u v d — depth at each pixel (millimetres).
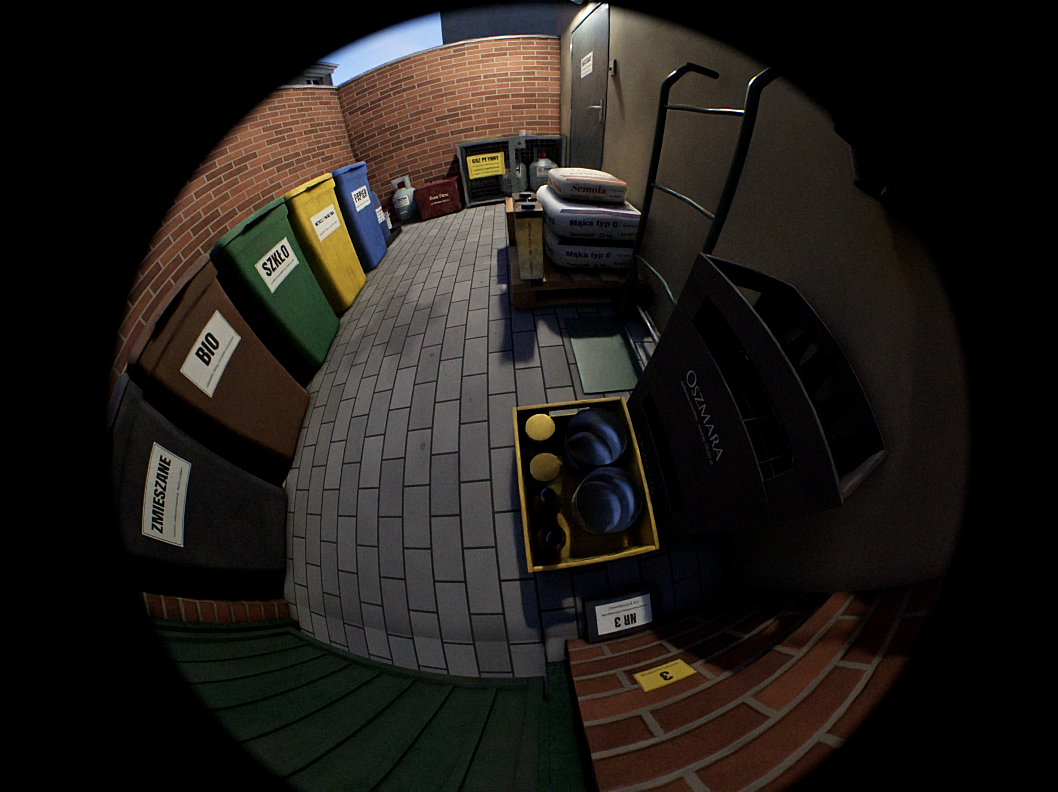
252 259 334
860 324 151
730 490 306
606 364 892
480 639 538
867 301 115
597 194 668
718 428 329
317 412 855
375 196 1184
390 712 229
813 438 155
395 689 326
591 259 872
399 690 321
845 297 165
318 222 634
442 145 1236
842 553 206
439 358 933
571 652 452
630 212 695
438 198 1610
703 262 271
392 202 1714
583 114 737
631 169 686
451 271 1229
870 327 128
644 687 247
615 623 504
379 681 340
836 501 120
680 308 370
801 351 326
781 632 212
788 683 90
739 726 75
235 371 407
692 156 346
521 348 938
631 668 325
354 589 574
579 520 581
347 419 832
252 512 463
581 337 951
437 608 573
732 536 617
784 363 184
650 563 619
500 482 729
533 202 679
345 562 609
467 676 438
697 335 343
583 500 687
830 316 220
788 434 192
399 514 687
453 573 619
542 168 1536
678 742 98
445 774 97
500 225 1541
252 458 617
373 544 643
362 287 1270
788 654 146
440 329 1006
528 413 652
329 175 501
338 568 598
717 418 329
